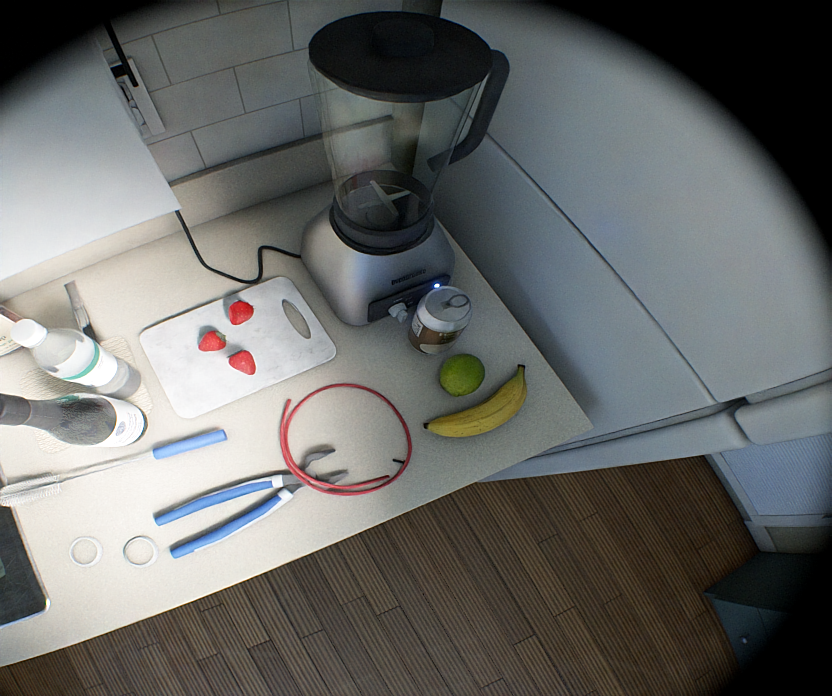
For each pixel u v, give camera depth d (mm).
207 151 566
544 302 614
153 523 552
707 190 315
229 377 598
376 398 600
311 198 699
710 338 391
